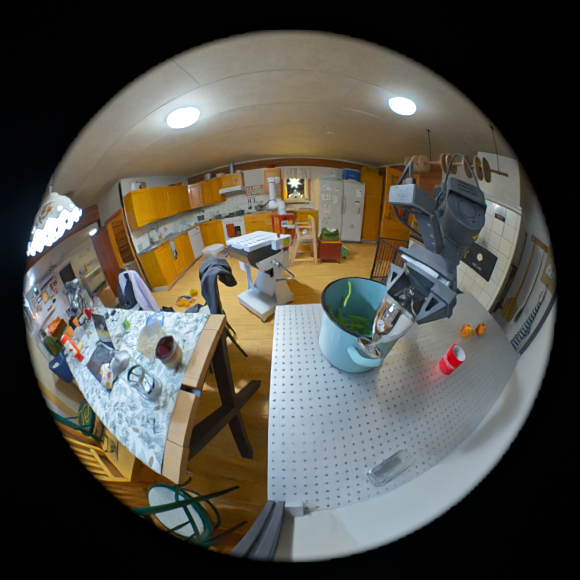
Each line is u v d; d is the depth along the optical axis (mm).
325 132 1440
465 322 478
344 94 454
